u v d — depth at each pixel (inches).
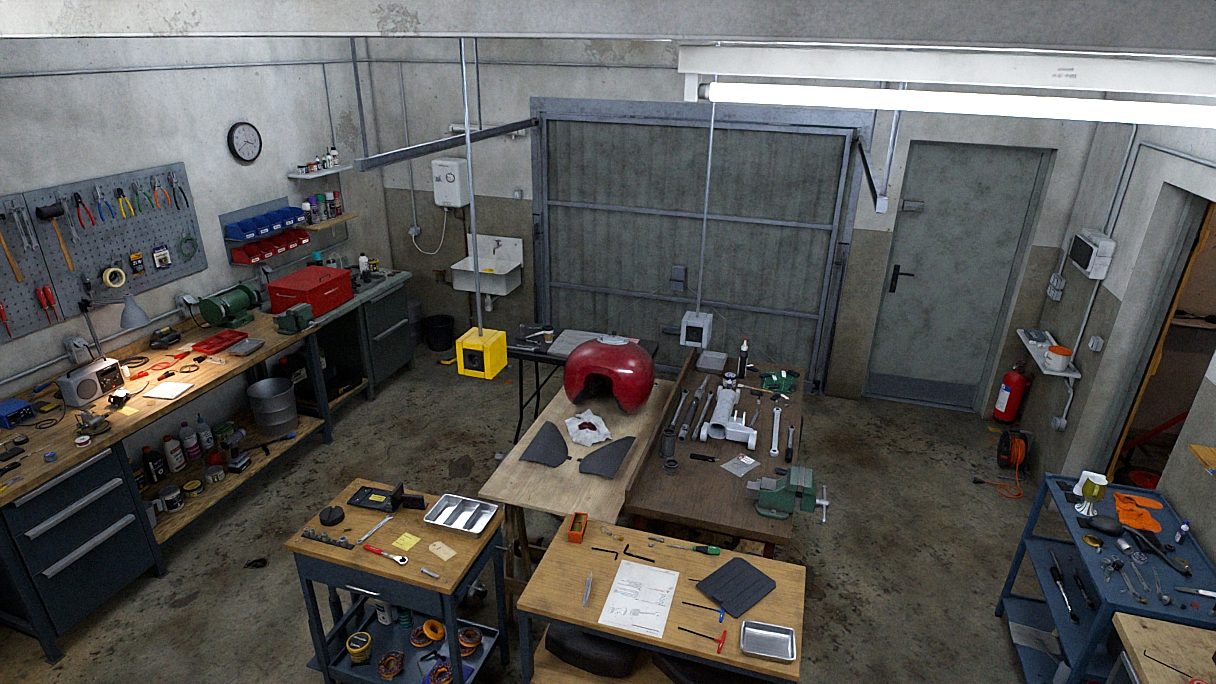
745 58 39.89
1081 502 107.71
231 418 175.02
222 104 160.61
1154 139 130.03
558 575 90.44
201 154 157.02
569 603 85.92
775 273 197.50
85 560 116.12
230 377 140.98
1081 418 146.42
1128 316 135.56
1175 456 108.87
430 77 206.15
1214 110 34.49
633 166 198.24
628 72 187.73
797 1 32.59
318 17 40.59
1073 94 158.05
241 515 151.06
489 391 207.28
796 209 188.48
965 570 138.79
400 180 223.83
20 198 120.49
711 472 111.60
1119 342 138.00
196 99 153.55
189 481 146.38
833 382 205.64
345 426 187.01
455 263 230.23
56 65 123.51
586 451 124.31
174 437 160.57
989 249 182.96
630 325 219.43
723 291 205.11
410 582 90.66
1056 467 155.59
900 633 123.52
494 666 115.76
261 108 172.24
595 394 141.18
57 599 112.02
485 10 37.37
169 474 151.88
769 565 92.80
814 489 99.63
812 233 190.02
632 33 35.51
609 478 116.72
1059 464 154.17
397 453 175.30
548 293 222.27
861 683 113.57
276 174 180.44
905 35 31.77
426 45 202.46
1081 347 151.34
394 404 198.84
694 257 203.64
